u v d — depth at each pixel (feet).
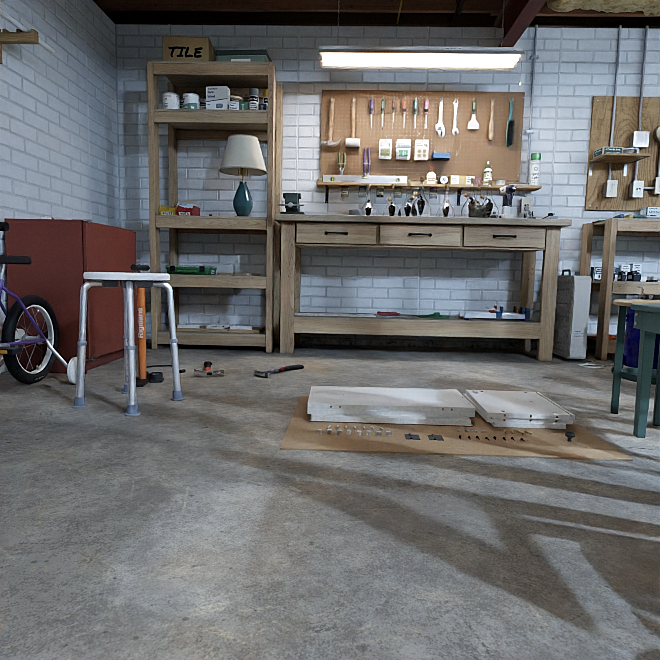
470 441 5.449
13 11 8.546
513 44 11.620
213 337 11.310
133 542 3.321
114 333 9.446
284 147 12.376
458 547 3.348
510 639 2.507
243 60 11.088
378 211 12.450
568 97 12.037
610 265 11.022
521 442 5.453
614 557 3.269
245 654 2.370
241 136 11.195
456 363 10.444
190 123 10.927
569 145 12.147
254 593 2.822
